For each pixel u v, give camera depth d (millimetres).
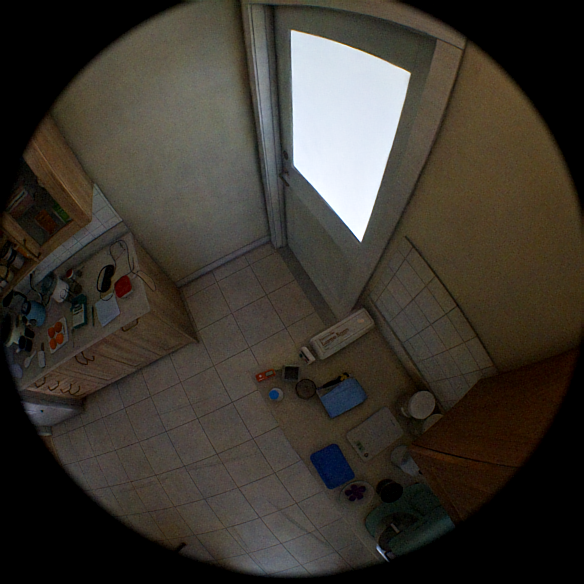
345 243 1370
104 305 1229
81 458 1498
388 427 969
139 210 1423
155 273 1756
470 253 528
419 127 464
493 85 252
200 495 1499
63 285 1245
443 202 539
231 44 863
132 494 1419
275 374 1096
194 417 1808
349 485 857
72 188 792
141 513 1333
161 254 1855
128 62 674
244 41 876
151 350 1723
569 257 265
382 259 929
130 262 1368
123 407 1801
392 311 1016
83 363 1253
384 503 795
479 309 565
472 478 281
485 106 298
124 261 1373
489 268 486
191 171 1430
